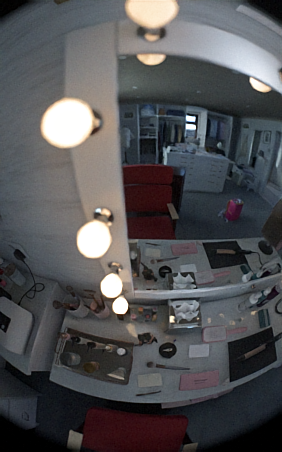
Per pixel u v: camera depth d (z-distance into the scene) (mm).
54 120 81
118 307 354
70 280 484
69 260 390
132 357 330
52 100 142
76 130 95
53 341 379
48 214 283
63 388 403
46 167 215
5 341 175
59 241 338
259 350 239
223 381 197
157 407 333
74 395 370
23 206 274
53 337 390
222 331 394
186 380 245
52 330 402
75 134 98
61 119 82
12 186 240
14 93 115
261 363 196
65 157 205
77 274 441
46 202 263
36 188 243
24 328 266
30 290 435
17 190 246
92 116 136
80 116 90
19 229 329
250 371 189
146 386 247
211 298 534
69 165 214
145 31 57
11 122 151
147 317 449
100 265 387
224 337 369
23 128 164
